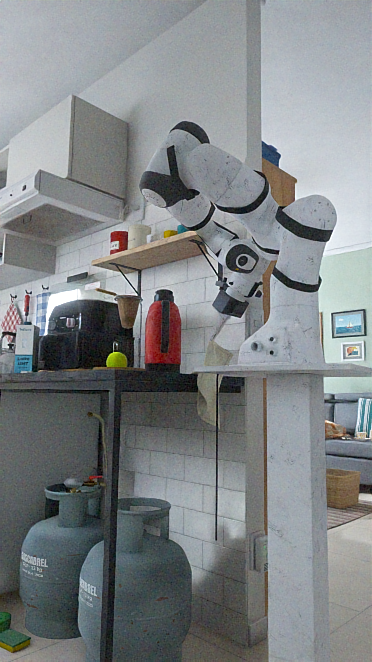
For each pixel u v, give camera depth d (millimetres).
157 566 1455
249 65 1948
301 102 2861
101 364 1884
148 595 1409
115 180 2348
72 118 2199
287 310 1091
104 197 2293
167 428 1999
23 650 1585
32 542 1731
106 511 1309
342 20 2235
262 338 1111
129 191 2375
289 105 2892
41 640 1651
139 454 2100
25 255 2641
